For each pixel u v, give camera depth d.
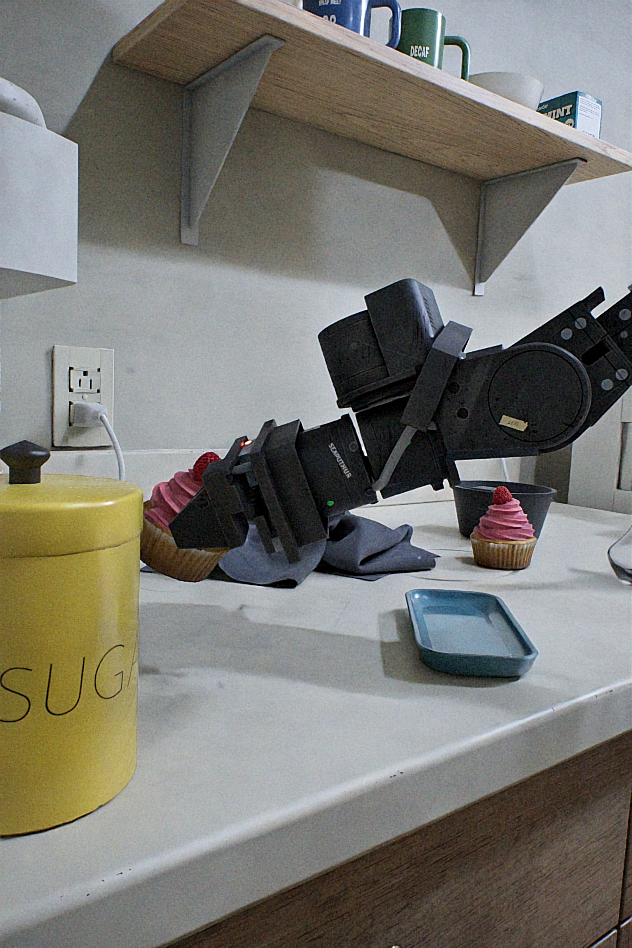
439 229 1.157
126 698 0.298
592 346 0.384
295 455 0.421
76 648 0.272
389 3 0.843
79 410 0.820
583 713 0.421
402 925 0.386
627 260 1.488
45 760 0.270
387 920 0.378
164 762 0.328
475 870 0.420
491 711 0.397
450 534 0.905
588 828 0.493
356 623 0.538
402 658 0.471
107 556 0.278
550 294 1.348
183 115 0.873
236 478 0.414
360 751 0.346
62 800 0.275
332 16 0.824
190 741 0.348
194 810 0.292
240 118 0.794
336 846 0.312
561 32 1.278
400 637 0.511
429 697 0.411
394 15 0.843
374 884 0.369
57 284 0.434
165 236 0.882
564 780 0.467
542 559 0.785
